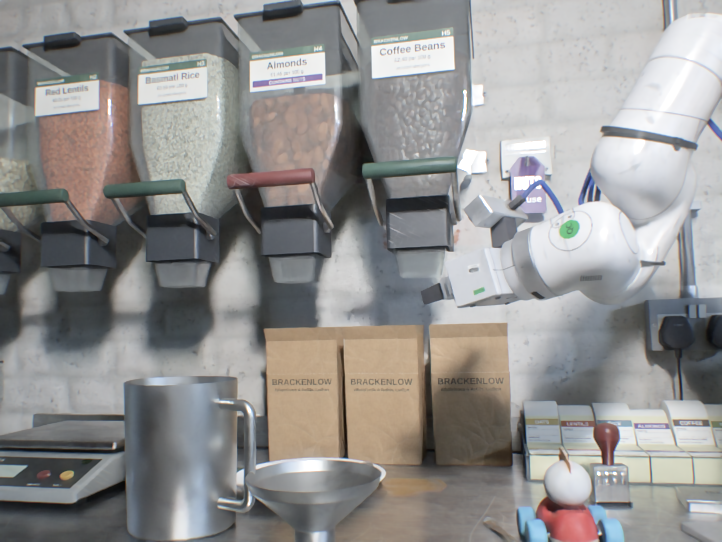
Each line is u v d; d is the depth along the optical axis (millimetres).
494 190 1180
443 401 1030
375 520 740
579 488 623
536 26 1189
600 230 582
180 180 885
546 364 1137
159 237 977
